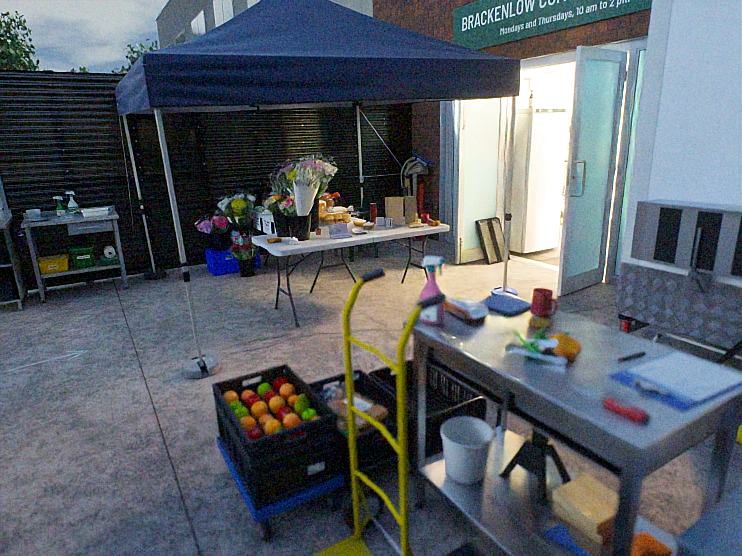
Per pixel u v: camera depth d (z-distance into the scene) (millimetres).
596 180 4880
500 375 1517
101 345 4062
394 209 4904
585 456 1377
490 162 6185
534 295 1961
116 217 5353
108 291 5547
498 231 6337
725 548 1200
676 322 2913
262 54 3253
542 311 1954
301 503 2058
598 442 1349
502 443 2268
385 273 5936
